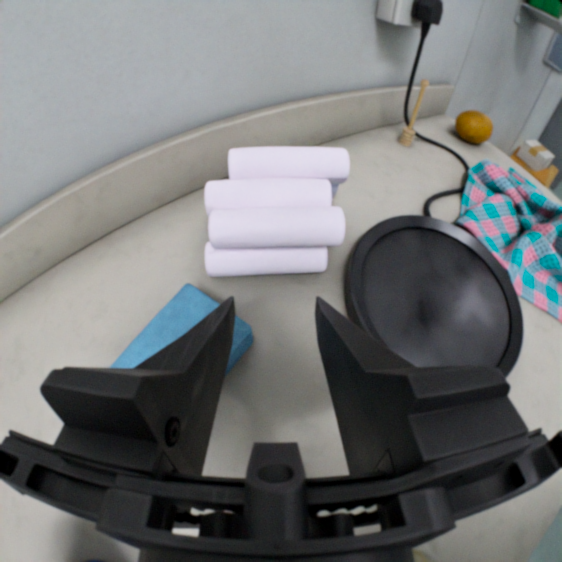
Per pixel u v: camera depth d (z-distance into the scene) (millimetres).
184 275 240
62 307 219
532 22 365
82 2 104
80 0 102
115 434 54
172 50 178
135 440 54
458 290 219
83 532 122
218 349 100
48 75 131
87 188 214
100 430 54
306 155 209
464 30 317
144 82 188
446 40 323
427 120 444
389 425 57
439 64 368
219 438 171
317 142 353
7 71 106
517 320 199
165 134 240
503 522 124
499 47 405
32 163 172
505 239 267
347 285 222
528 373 190
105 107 183
